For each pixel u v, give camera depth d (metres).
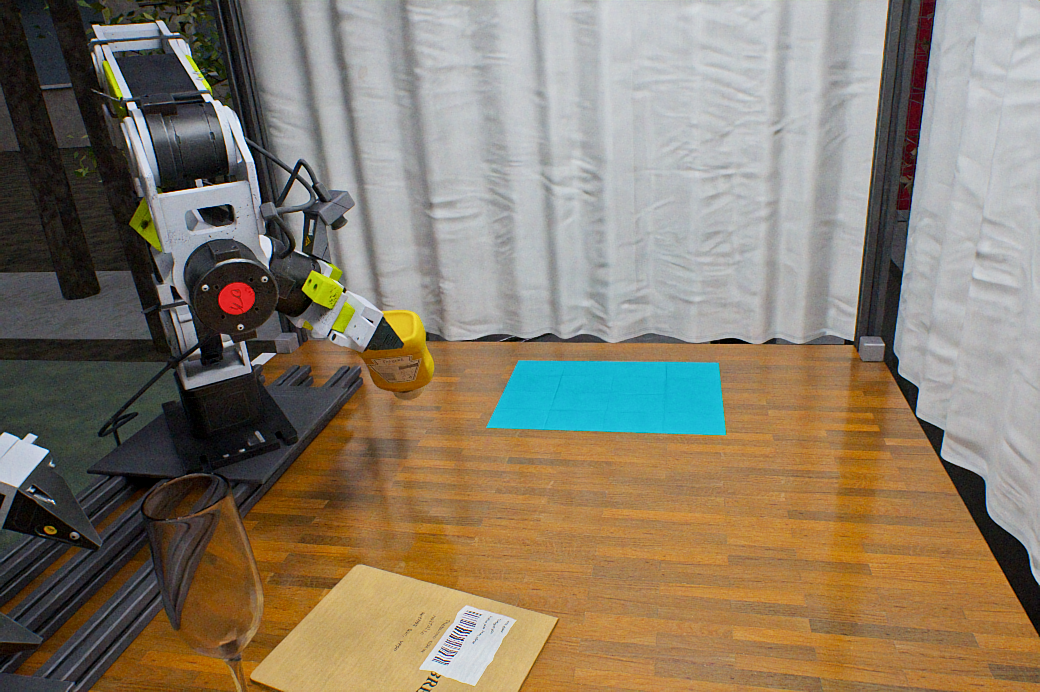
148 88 0.618
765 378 1.026
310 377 1.122
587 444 0.902
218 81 4.188
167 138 0.554
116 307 3.989
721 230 1.098
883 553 0.682
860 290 1.061
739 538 0.718
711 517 0.751
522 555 0.720
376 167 1.164
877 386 0.979
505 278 1.210
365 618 0.651
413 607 0.659
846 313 1.113
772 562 0.683
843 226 1.075
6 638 0.427
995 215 0.701
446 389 1.074
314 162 1.202
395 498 0.827
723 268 1.121
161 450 0.896
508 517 0.778
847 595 0.637
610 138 1.069
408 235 1.225
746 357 1.094
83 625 0.633
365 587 0.689
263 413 0.930
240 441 0.880
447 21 1.062
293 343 1.254
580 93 1.077
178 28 4.372
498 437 0.934
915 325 0.959
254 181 0.569
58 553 0.772
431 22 1.060
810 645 0.590
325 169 1.187
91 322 3.786
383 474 0.875
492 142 1.125
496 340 1.564
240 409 0.904
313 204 0.668
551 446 0.904
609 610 0.643
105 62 0.648
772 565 0.679
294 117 1.173
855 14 0.966
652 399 0.995
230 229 0.579
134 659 0.634
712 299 1.136
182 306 0.833
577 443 0.906
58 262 4.116
